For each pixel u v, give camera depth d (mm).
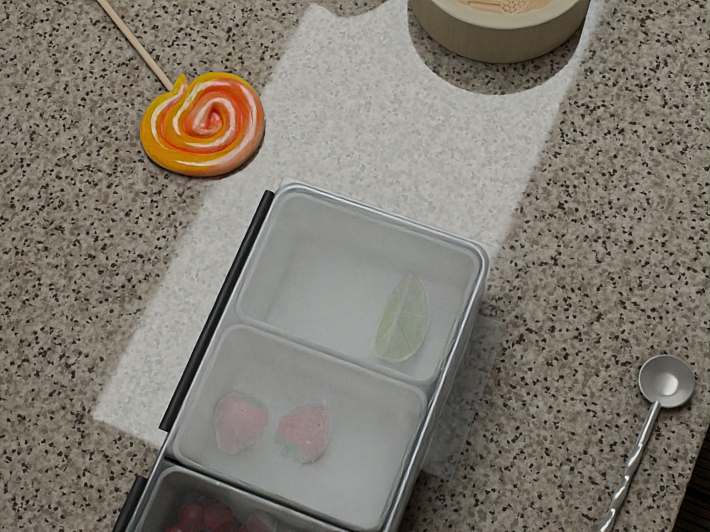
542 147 718
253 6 761
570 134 721
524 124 724
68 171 724
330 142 724
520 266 692
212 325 604
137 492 576
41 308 693
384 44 747
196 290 693
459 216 704
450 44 735
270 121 731
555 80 734
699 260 689
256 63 746
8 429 668
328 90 737
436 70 739
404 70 740
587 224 699
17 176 724
